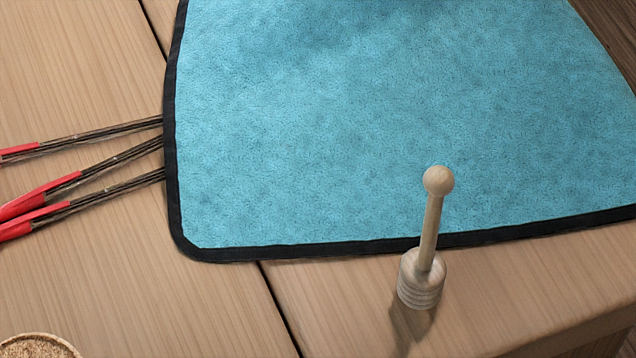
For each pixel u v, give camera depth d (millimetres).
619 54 1686
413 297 556
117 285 590
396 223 587
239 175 609
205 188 608
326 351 559
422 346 555
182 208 605
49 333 580
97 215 613
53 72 666
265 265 588
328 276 580
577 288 563
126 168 626
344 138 611
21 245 608
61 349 520
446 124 613
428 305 563
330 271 581
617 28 1711
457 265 576
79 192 621
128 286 589
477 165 599
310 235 588
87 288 591
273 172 607
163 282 588
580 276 566
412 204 591
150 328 575
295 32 625
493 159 600
